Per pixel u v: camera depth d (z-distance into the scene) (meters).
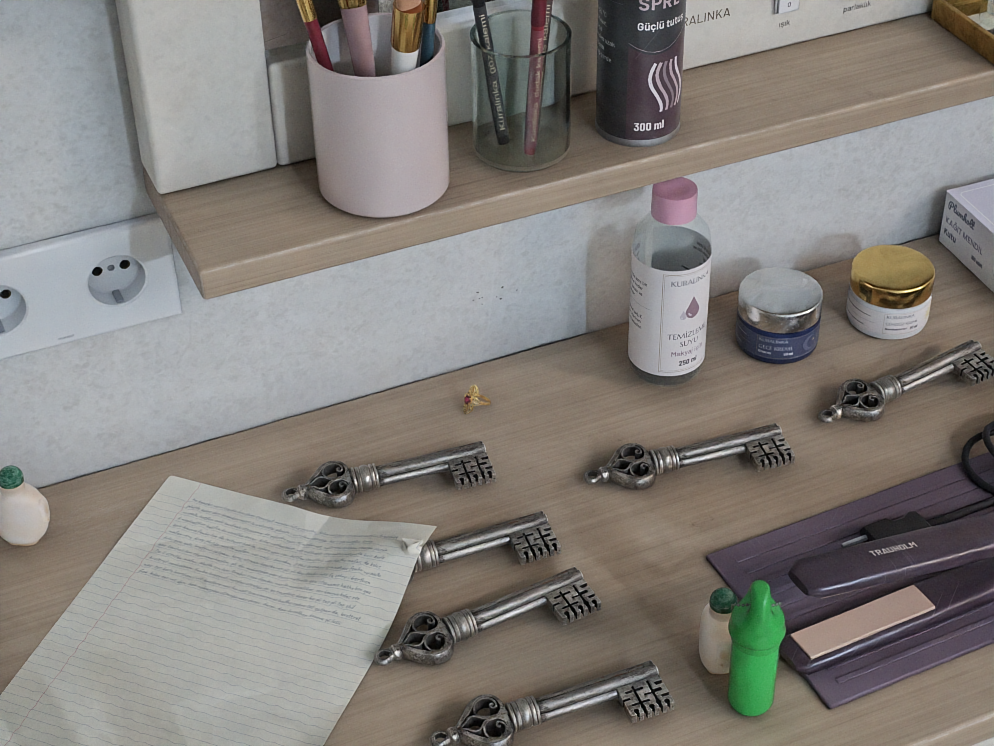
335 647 1.165
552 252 1.366
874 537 1.213
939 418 1.336
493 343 1.395
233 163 1.153
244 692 1.137
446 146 1.124
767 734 1.105
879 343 1.408
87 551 1.239
